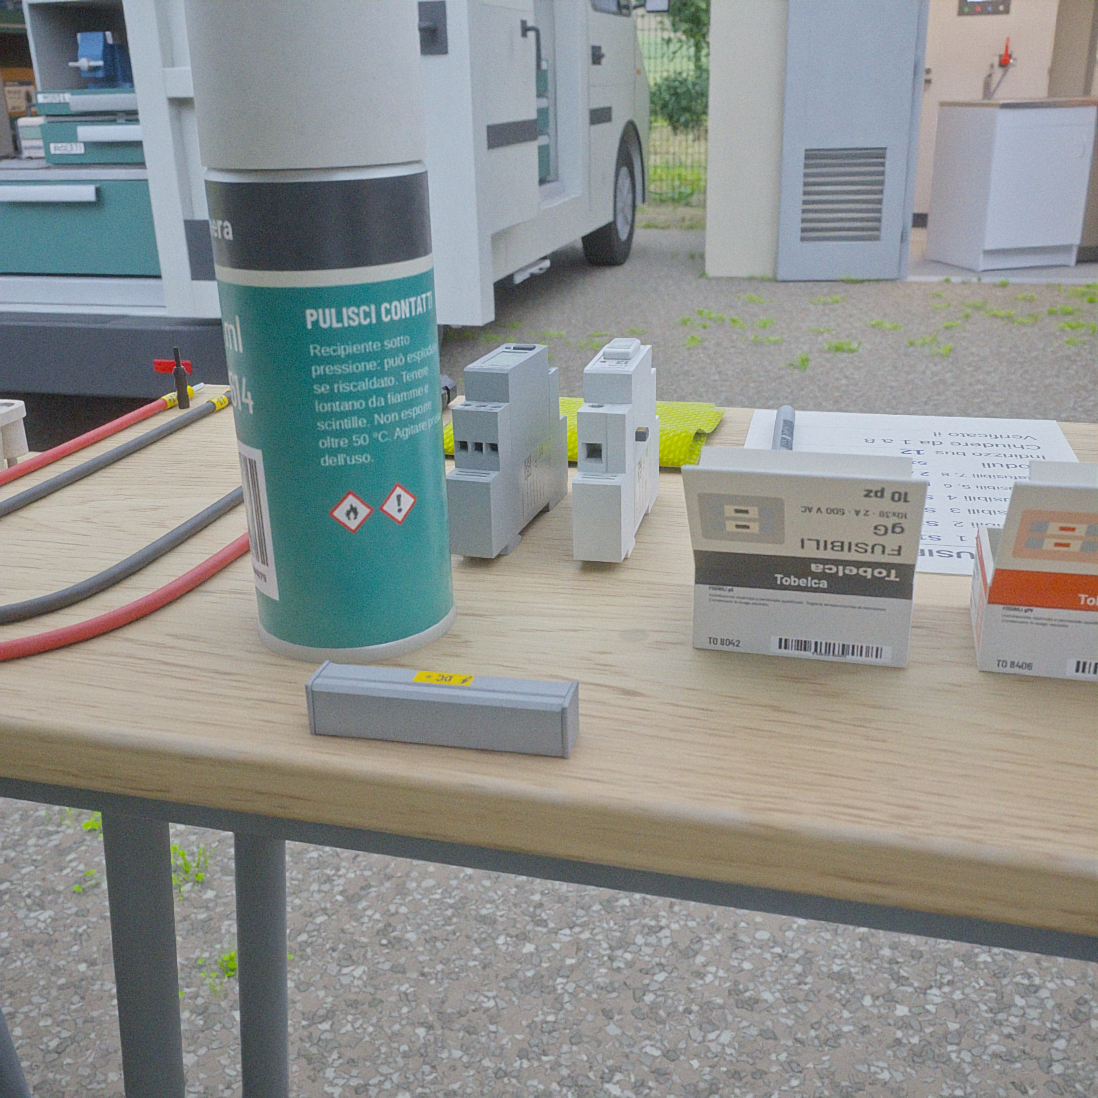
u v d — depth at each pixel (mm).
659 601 402
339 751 316
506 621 390
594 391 426
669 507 489
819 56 5774
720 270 6401
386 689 316
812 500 317
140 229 3029
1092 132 6140
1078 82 8161
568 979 1436
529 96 4446
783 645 360
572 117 5611
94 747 331
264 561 363
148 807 375
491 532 426
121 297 3063
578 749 314
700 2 48376
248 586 423
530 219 4935
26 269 3161
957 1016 1364
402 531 357
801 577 350
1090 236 6361
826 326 5080
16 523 491
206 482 536
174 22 2603
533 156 4552
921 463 532
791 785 296
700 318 5286
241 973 681
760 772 302
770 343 4789
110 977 1460
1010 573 331
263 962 673
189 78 2589
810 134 5906
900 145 5886
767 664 357
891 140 5882
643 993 1411
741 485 318
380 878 1628
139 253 3054
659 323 5237
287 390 335
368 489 347
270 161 312
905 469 308
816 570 345
